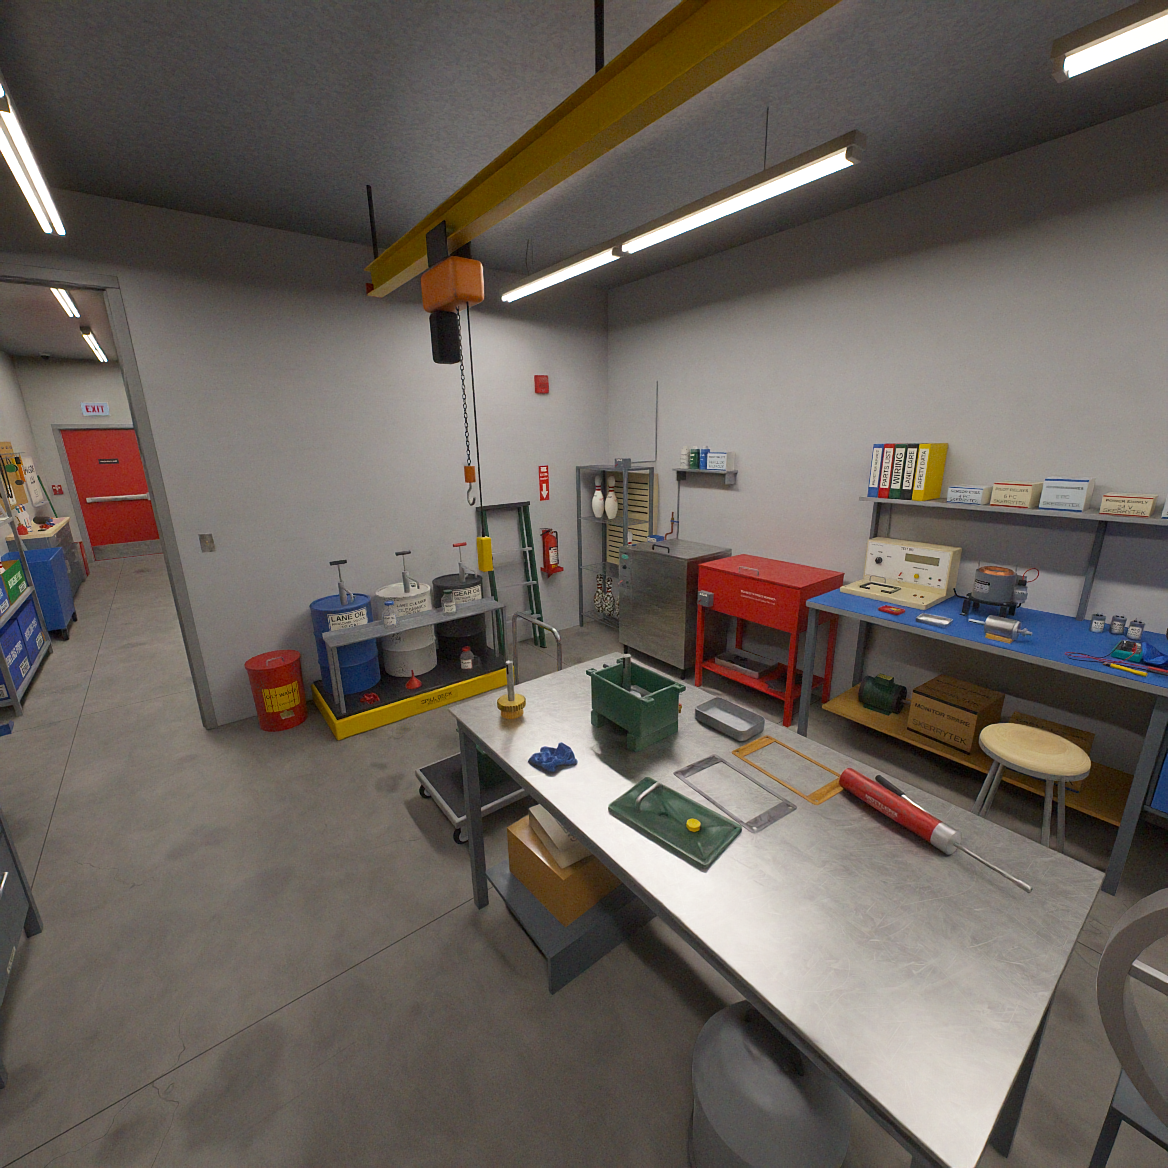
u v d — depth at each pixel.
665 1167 1.353
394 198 2.794
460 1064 1.584
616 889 1.987
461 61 1.784
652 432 4.541
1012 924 1.037
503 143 2.290
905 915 1.061
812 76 1.895
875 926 1.039
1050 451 2.535
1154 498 2.183
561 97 1.985
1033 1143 1.385
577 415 4.731
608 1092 1.510
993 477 2.727
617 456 4.942
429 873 2.280
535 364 4.380
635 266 4.012
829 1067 0.853
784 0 0.943
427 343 3.824
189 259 2.956
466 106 2.028
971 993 0.913
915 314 2.871
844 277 3.120
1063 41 1.400
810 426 3.440
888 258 2.925
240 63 1.773
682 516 4.441
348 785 2.870
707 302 3.886
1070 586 2.564
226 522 3.302
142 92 1.910
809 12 0.967
